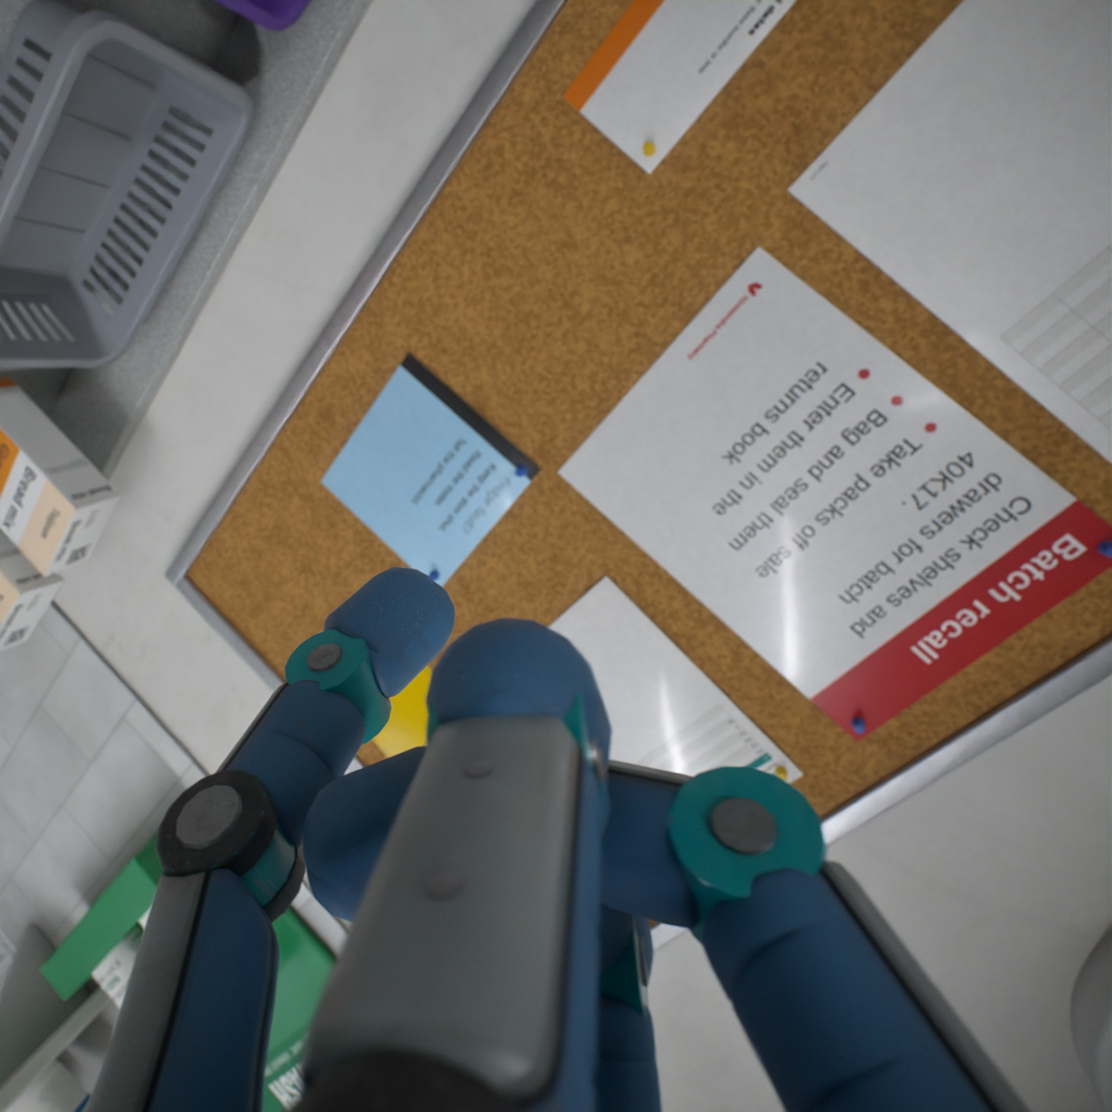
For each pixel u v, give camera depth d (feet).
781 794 0.248
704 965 2.126
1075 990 1.739
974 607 1.621
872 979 0.199
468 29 1.813
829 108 1.530
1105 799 1.639
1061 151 1.399
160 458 2.520
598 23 1.665
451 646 0.243
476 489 2.030
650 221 1.713
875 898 1.889
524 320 1.881
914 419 1.588
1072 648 1.571
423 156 1.927
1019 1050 1.832
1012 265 1.466
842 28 1.492
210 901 0.274
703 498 1.798
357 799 0.290
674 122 1.645
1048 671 1.598
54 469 2.155
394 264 1.988
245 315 2.255
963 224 1.482
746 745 1.889
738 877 0.230
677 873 0.244
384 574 0.410
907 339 1.566
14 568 2.265
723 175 1.634
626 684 1.983
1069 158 1.397
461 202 1.878
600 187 1.740
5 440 2.150
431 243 1.934
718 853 0.238
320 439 2.205
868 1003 0.194
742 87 1.583
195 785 0.323
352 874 0.277
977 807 1.746
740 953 0.219
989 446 1.545
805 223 1.592
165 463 2.516
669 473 1.817
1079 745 1.636
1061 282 1.442
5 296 2.029
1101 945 1.697
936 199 1.491
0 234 1.611
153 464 2.539
